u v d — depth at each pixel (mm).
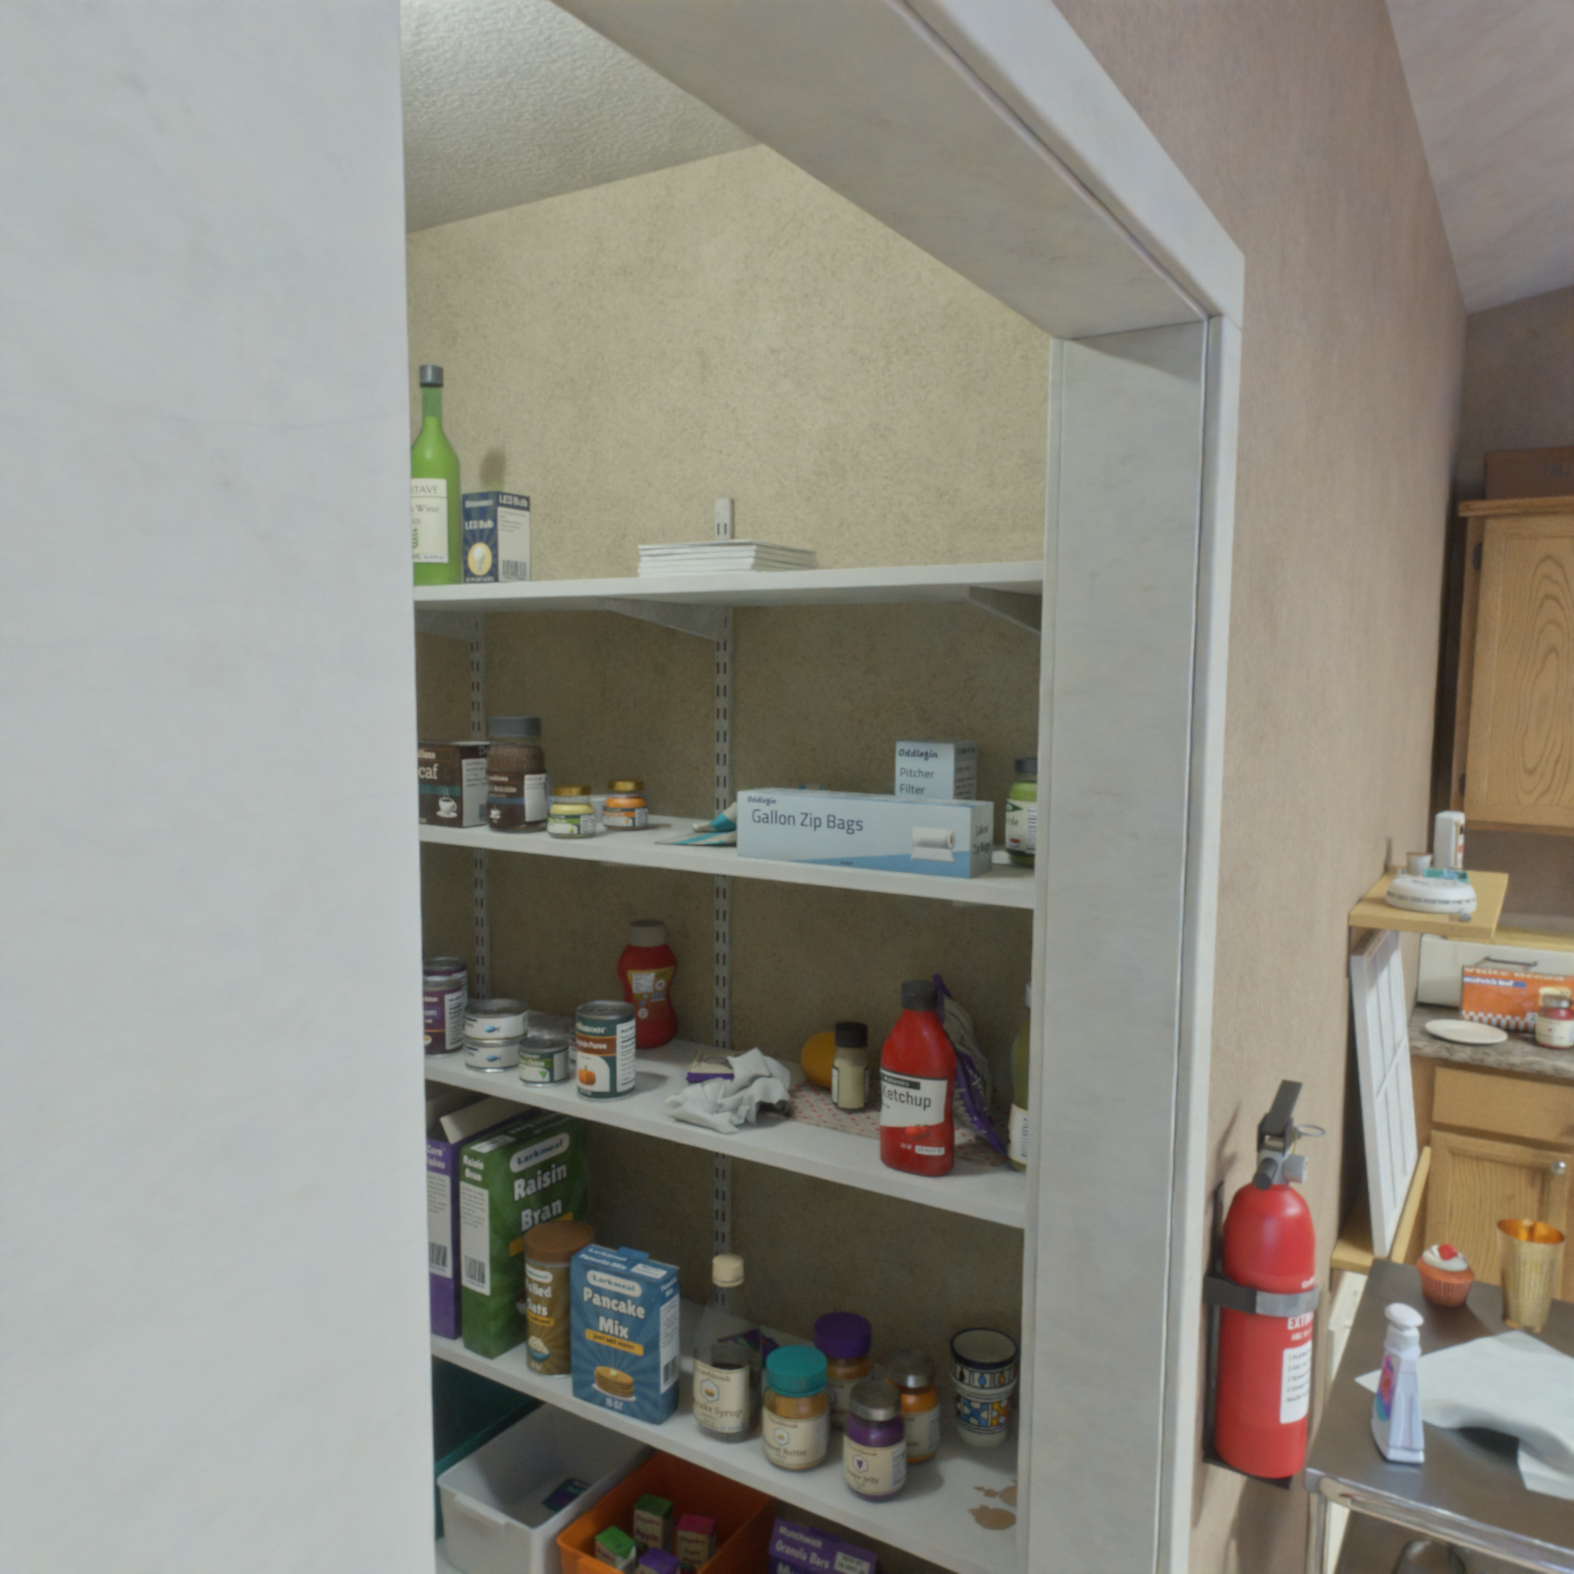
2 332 159
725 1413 1522
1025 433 1507
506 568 1609
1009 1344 1558
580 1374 1615
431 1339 1764
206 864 195
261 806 206
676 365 1765
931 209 779
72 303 169
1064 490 1091
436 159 1721
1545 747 2949
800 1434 1467
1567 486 2936
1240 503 1164
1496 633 2977
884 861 1340
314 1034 220
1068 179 735
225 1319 203
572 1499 1947
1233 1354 1229
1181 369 1031
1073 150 703
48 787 168
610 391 1830
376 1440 241
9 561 162
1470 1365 1625
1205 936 1084
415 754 244
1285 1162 1213
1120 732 1083
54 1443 174
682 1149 1877
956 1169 1371
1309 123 1332
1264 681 1308
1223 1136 1270
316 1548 226
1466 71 1962
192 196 187
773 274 1671
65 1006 172
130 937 182
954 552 1567
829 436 1647
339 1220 228
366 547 227
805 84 615
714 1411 1528
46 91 164
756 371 1697
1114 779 1089
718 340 1725
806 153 697
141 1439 188
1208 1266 1246
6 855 163
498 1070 1686
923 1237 1672
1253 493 1208
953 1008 1524
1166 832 1069
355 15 219
